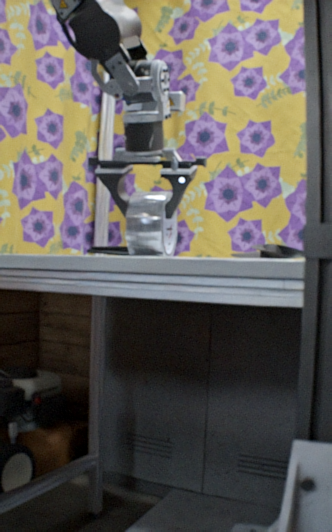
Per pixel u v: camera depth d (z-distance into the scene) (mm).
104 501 1559
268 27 1311
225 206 1349
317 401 367
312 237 364
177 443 1571
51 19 1277
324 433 354
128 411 1657
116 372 1683
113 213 1509
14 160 1172
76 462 1367
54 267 677
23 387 1754
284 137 1280
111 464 1679
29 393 1762
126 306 1676
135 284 638
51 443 1717
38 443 1684
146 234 710
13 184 1173
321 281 370
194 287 602
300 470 352
